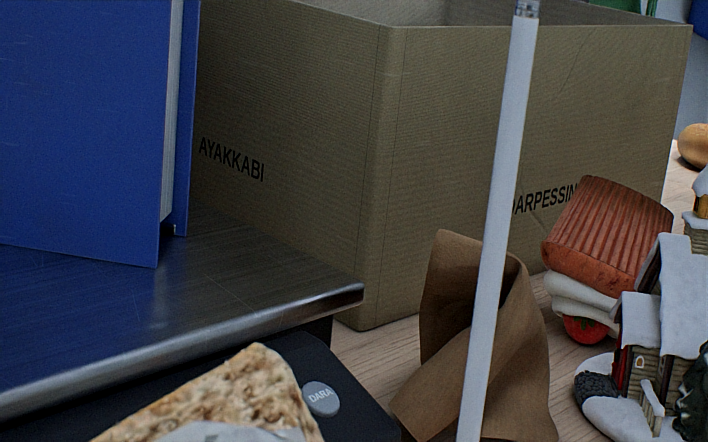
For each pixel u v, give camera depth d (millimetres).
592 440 456
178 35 459
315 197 544
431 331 486
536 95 602
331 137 531
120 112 429
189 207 532
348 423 397
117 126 431
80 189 439
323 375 415
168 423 208
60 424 343
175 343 383
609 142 683
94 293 412
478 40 546
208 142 610
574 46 620
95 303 403
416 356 515
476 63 550
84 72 426
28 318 383
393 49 496
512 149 272
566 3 810
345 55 517
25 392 335
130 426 207
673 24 746
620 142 695
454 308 471
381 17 837
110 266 441
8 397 331
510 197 276
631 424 450
